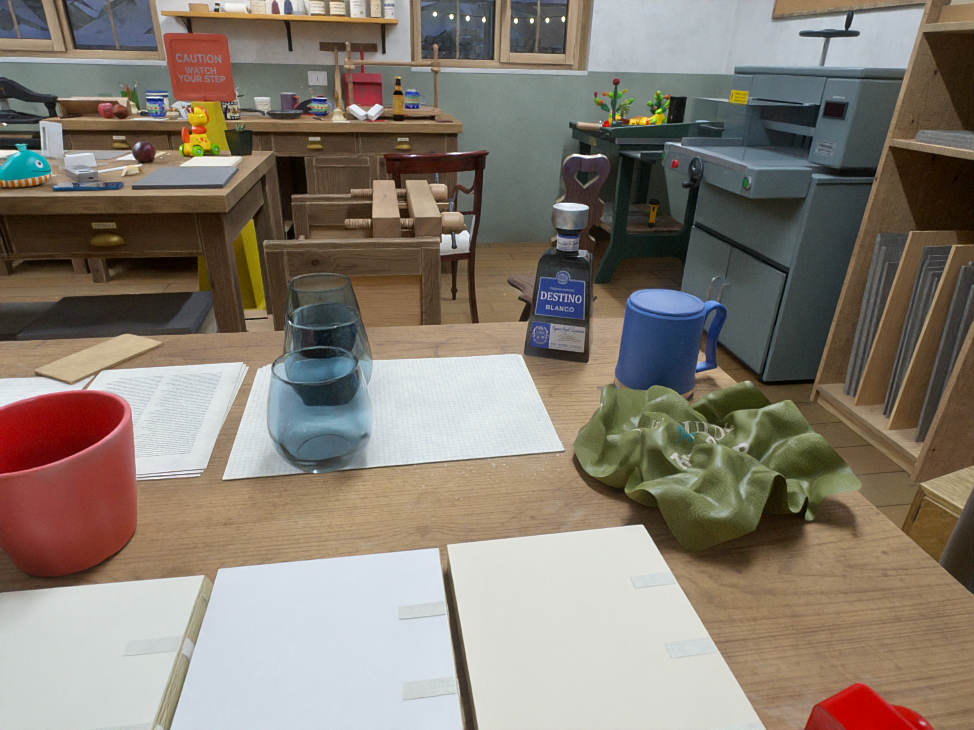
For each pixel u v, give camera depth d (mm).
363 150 3534
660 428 512
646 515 493
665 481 475
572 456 564
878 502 1948
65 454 465
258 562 437
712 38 4233
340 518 481
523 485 524
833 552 460
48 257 1731
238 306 1878
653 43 4188
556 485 525
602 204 2041
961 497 1429
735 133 2865
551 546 430
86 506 402
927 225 2246
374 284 1963
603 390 569
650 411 562
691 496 449
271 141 3437
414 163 2633
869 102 2147
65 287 3542
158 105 3299
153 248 1756
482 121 4238
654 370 637
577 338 721
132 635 356
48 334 1901
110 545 431
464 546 428
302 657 346
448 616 374
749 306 2669
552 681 336
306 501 498
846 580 435
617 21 4094
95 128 3243
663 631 368
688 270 3191
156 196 1659
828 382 2494
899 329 2211
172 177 1829
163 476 522
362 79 3950
